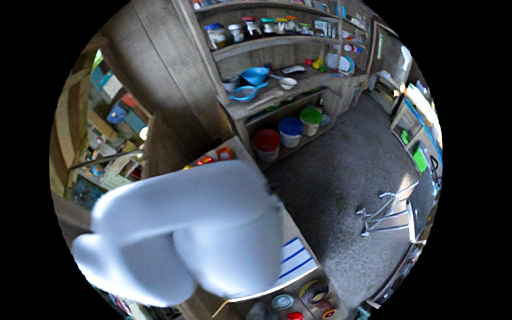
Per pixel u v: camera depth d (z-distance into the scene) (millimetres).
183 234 259
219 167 79
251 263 57
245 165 90
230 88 813
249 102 750
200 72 732
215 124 1203
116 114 918
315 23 493
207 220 60
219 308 246
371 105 1600
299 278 325
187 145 1217
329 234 972
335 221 1018
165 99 748
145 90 594
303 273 330
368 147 1263
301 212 1178
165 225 52
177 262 67
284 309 244
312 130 1385
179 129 1027
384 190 914
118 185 1471
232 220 64
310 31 529
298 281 318
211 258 59
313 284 243
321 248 925
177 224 55
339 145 1415
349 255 756
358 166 1205
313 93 1153
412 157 737
